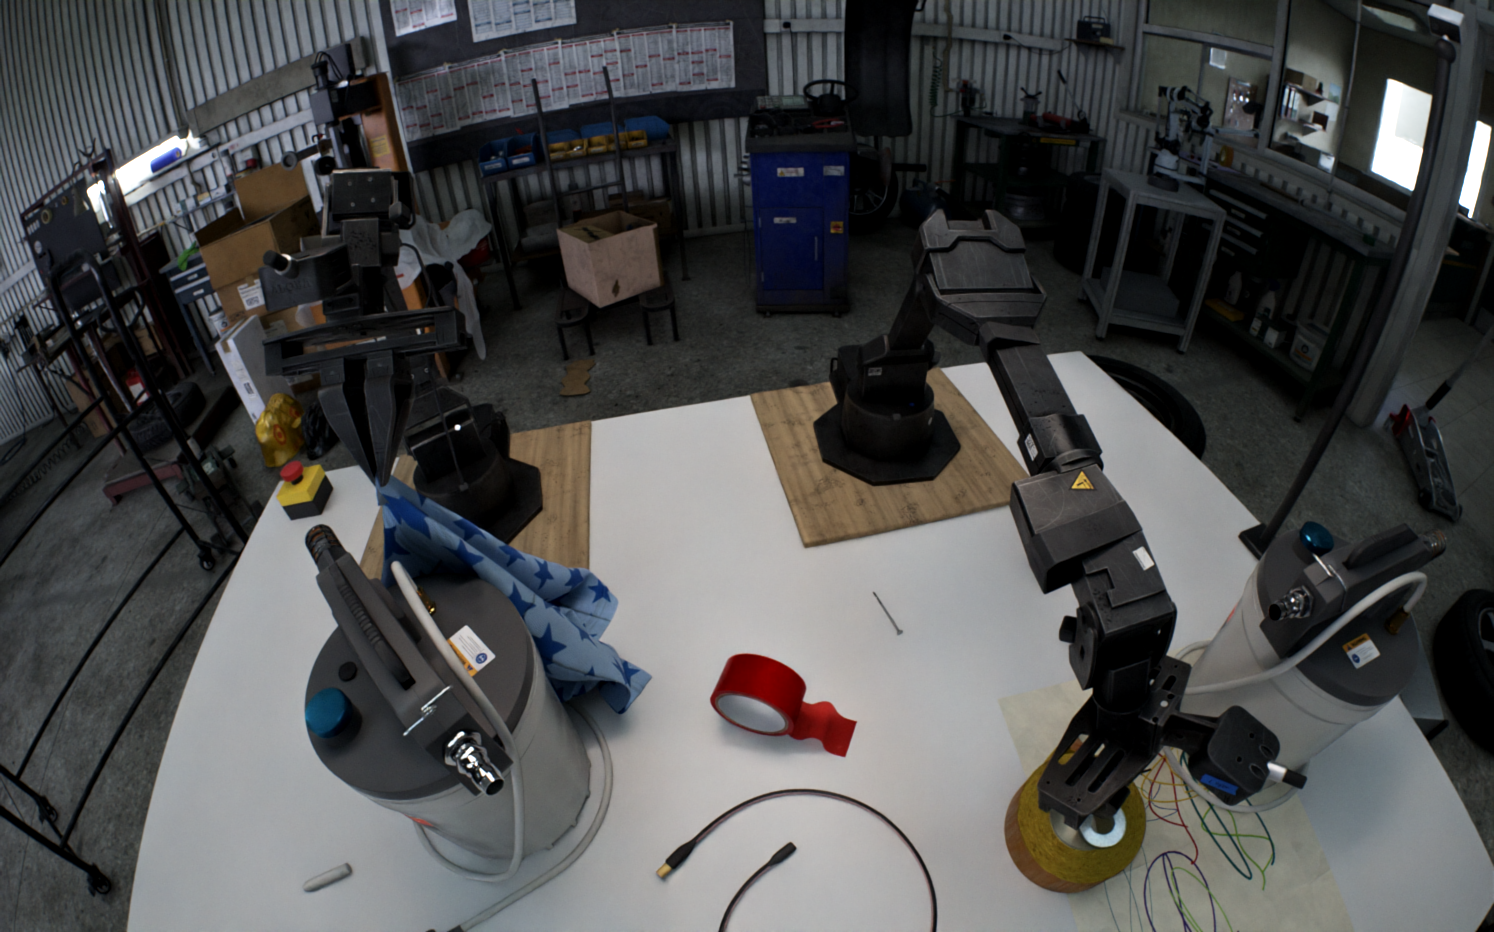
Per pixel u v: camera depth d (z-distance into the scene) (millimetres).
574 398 2371
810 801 482
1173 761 456
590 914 401
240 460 2184
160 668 1079
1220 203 2206
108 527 1828
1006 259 470
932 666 584
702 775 506
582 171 3443
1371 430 1977
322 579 335
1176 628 582
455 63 2746
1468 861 237
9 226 1907
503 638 386
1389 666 288
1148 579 291
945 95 3602
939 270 465
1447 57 220
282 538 759
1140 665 305
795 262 2705
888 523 733
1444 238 1354
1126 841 381
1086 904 375
